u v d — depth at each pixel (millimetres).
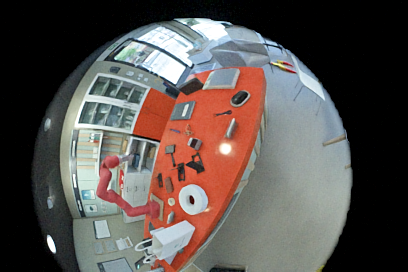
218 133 487
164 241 418
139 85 1040
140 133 1563
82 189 1265
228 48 471
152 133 1736
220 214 574
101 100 745
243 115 392
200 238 562
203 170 538
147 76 1228
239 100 375
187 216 629
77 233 899
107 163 482
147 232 1074
